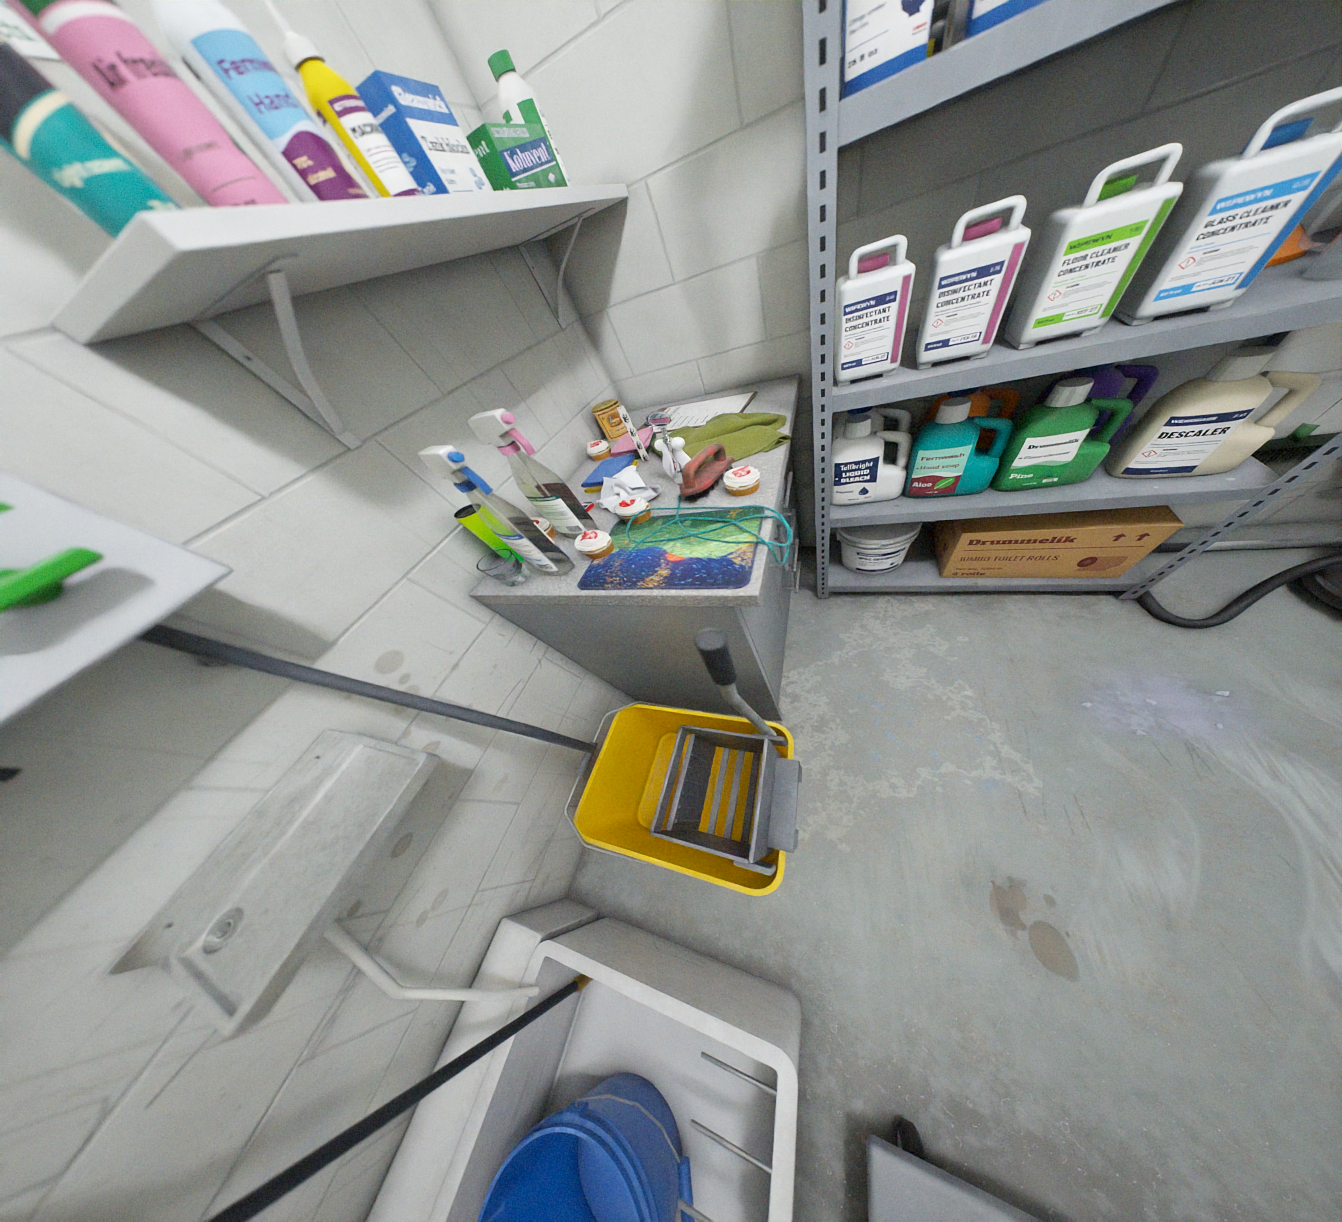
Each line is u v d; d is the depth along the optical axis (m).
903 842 0.902
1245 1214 0.520
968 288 0.614
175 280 0.292
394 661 0.608
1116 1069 0.622
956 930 0.780
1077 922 0.741
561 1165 0.671
